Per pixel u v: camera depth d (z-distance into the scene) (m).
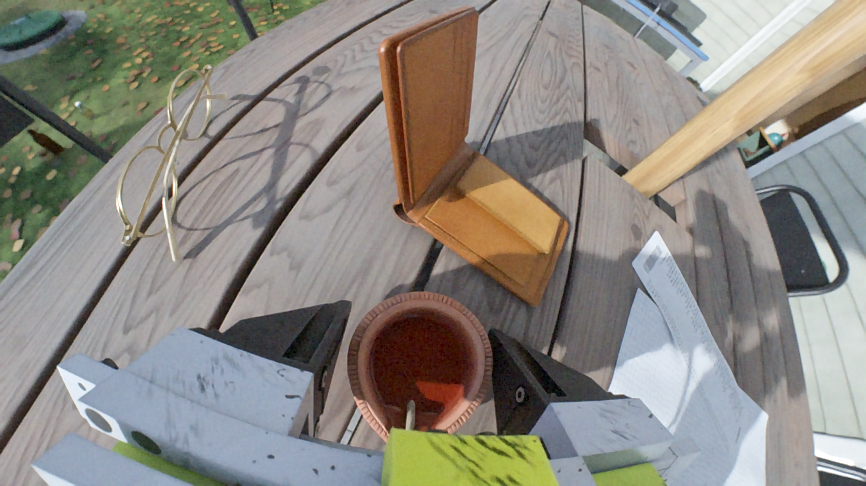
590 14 0.483
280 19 1.376
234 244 0.130
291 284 0.130
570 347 0.147
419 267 0.148
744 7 1.301
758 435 0.149
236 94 0.168
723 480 0.126
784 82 0.093
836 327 0.661
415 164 0.118
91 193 0.115
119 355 0.091
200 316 0.112
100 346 0.089
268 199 0.143
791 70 0.087
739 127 0.129
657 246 0.198
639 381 0.145
